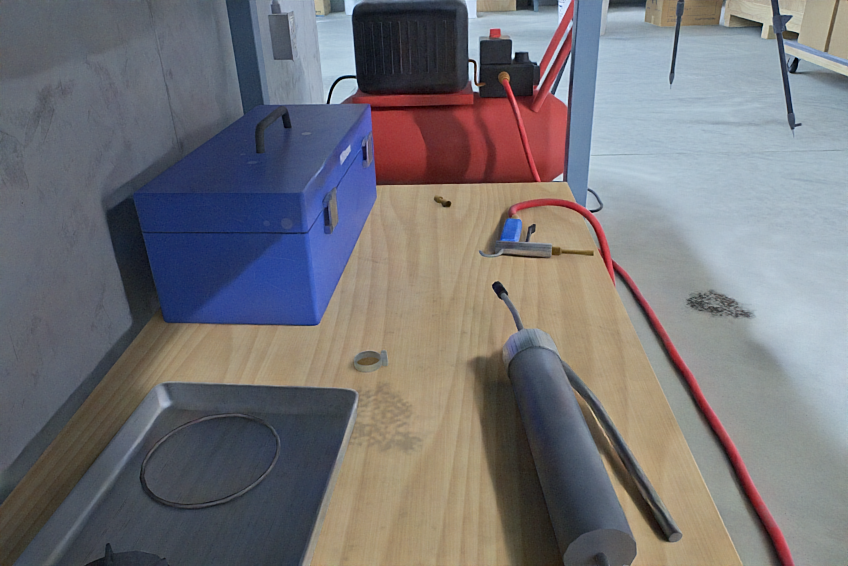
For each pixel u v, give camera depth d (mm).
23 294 676
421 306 893
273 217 789
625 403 694
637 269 1432
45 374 711
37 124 702
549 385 633
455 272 980
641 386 719
